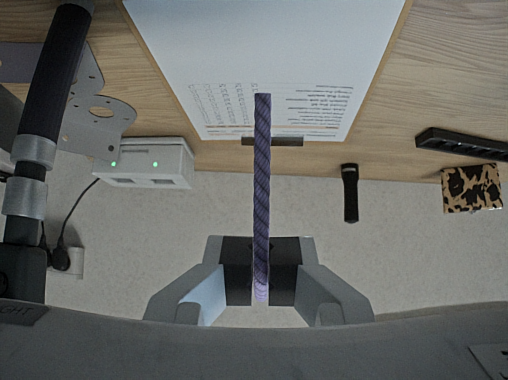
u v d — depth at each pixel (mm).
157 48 278
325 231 688
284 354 56
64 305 616
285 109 393
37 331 57
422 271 676
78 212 668
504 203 729
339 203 704
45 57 189
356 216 573
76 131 449
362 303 77
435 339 55
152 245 662
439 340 55
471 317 60
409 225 700
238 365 54
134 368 52
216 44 274
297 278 96
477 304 660
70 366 51
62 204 669
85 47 274
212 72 319
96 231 661
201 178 701
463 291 667
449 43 242
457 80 295
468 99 328
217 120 432
